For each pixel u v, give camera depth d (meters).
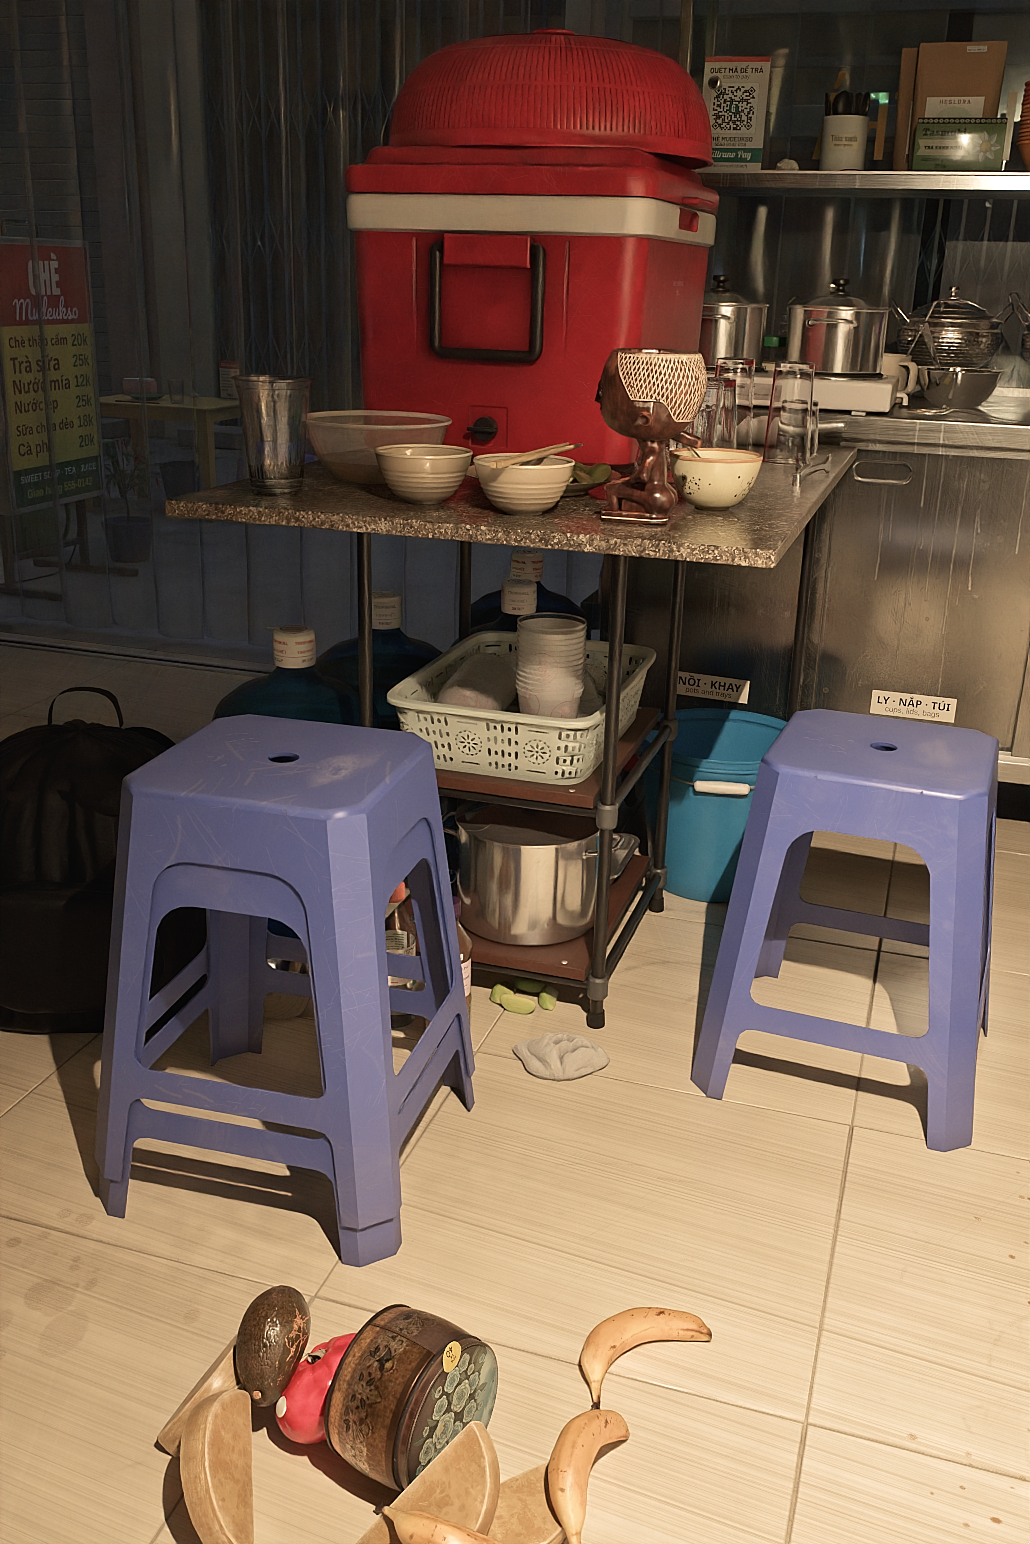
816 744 1.726
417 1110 1.531
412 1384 1.133
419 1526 1.061
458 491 1.719
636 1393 1.299
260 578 4.646
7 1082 1.760
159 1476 1.195
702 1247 1.498
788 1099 1.775
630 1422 1.266
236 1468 1.139
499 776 1.871
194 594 4.392
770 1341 1.368
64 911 1.755
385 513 1.547
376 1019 1.399
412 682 1.956
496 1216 1.537
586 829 1.958
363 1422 1.134
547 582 4.717
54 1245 1.471
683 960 2.129
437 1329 1.182
